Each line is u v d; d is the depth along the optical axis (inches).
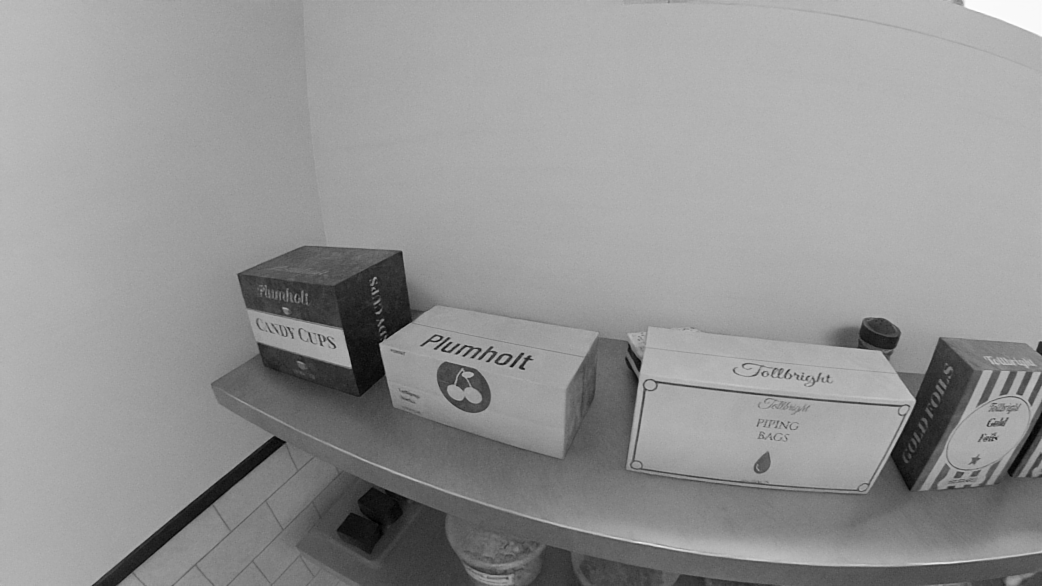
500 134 17.34
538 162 17.19
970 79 8.41
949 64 8.69
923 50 9.07
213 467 16.82
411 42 17.13
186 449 15.39
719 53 12.75
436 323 14.89
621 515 9.73
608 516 9.74
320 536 21.35
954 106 9.20
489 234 19.38
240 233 18.01
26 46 6.40
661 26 13.17
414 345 13.39
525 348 12.97
